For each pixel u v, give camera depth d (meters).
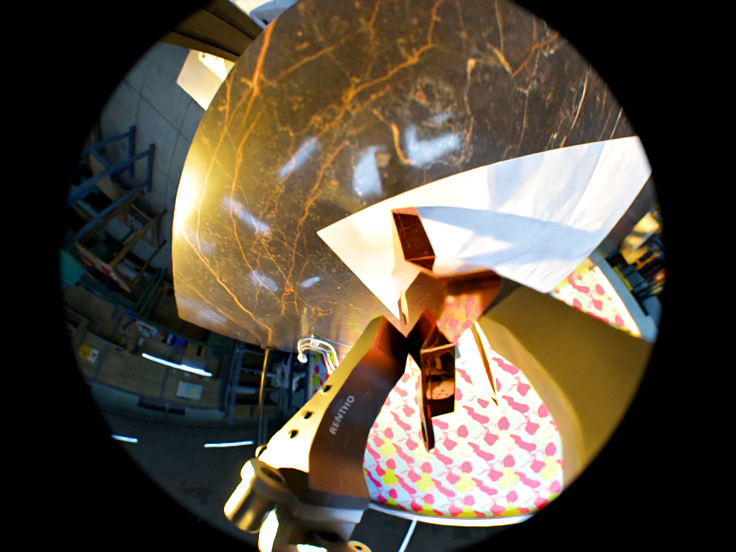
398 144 0.052
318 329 0.266
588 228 0.077
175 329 1.373
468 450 0.222
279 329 0.277
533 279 0.175
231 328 0.319
